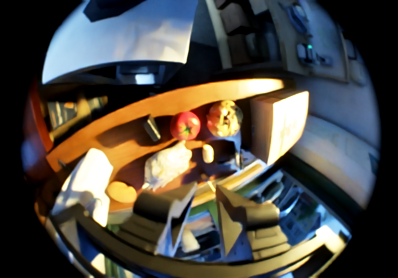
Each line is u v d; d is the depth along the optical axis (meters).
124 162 0.219
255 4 0.230
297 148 0.420
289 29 0.253
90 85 0.458
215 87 0.230
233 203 0.062
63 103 0.248
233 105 0.230
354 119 0.223
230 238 0.056
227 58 0.852
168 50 0.189
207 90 0.227
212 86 0.227
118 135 0.192
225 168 0.351
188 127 0.200
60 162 0.127
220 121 0.227
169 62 0.214
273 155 0.290
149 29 0.146
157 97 0.196
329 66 0.296
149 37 0.157
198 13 0.695
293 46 0.308
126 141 0.205
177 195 0.068
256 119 0.283
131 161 0.226
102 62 0.138
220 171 0.348
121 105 0.894
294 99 0.234
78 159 0.159
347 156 0.191
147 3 0.098
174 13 0.141
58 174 0.125
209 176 0.339
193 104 0.230
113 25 0.100
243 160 0.271
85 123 0.446
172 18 0.148
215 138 0.286
